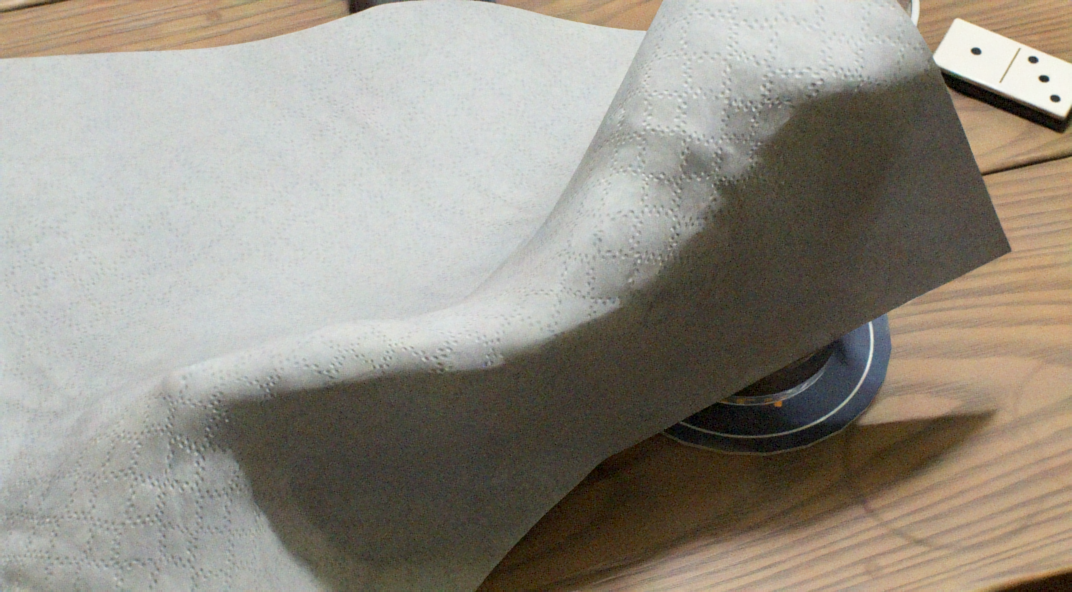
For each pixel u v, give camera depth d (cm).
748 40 84.7
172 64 102.8
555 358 85.7
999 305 99.2
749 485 94.1
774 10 85.0
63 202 97.3
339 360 85.3
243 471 86.6
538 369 85.7
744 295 89.2
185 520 85.5
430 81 100.8
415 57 101.4
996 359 97.9
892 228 90.0
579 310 85.1
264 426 86.0
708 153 85.0
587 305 85.1
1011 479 95.0
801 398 96.1
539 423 90.2
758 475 94.4
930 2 107.4
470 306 86.9
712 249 86.5
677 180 85.1
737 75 84.6
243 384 85.1
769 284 89.5
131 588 85.3
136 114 100.6
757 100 84.6
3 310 95.7
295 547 88.6
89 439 87.2
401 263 96.3
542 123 100.6
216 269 95.8
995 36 105.5
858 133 86.0
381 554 90.5
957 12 107.2
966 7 107.4
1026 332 98.6
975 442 95.8
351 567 89.9
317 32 103.1
